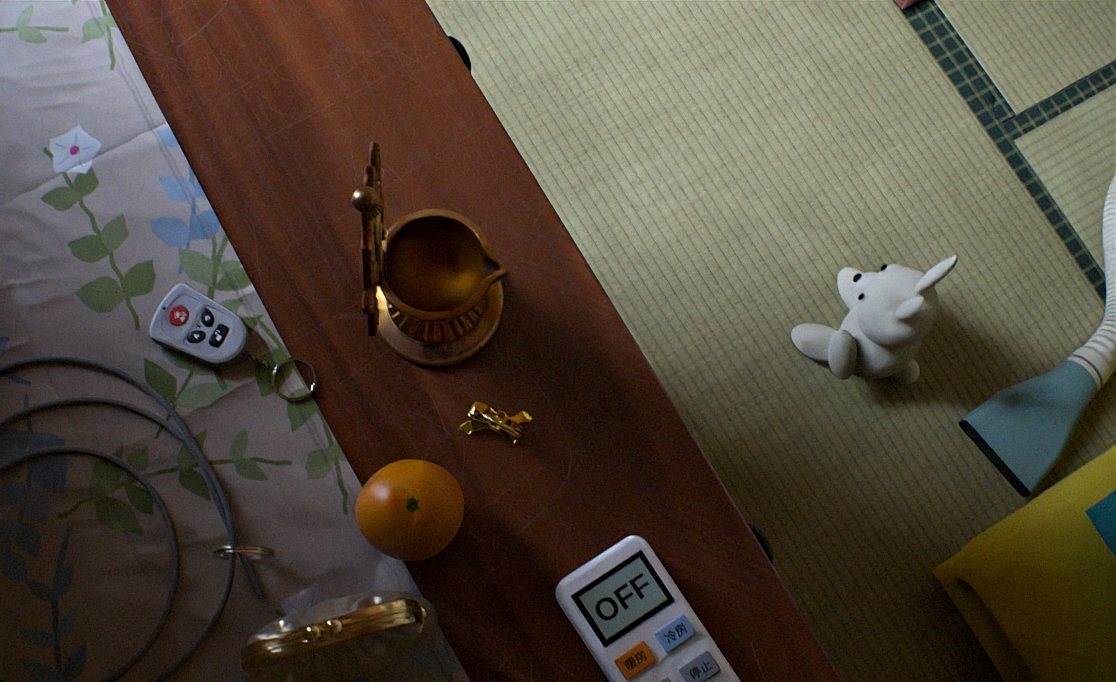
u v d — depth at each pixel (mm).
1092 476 1544
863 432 1684
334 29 741
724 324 1713
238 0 743
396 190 715
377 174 609
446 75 738
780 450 1670
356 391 682
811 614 1612
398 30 744
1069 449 1697
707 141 1787
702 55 1825
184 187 706
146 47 730
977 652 1612
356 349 688
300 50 736
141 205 702
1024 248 1776
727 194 1767
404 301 650
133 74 724
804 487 1658
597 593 642
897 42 1855
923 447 1684
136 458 662
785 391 1693
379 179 619
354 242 705
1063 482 1563
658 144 1781
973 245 1772
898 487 1666
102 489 656
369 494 624
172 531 650
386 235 609
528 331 698
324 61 735
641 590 644
